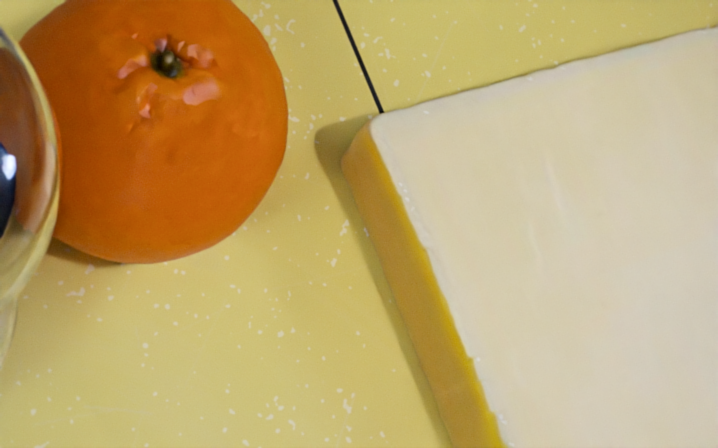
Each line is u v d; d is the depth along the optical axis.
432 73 0.324
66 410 0.278
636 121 0.306
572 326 0.287
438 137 0.290
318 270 0.301
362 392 0.296
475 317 0.281
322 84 0.315
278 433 0.288
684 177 0.306
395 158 0.286
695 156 0.308
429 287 0.285
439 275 0.282
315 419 0.292
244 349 0.292
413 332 0.299
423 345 0.296
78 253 0.287
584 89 0.305
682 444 0.286
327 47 0.318
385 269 0.302
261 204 0.302
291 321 0.296
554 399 0.281
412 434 0.297
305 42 0.317
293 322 0.296
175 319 0.289
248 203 0.268
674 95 0.311
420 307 0.292
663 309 0.294
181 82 0.249
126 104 0.245
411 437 0.297
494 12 0.334
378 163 0.288
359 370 0.298
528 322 0.284
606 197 0.298
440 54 0.326
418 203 0.284
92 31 0.251
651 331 0.292
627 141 0.304
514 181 0.293
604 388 0.285
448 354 0.286
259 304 0.295
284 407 0.290
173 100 0.247
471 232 0.286
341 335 0.299
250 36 0.268
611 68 0.309
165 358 0.286
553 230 0.292
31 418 0.275
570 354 0.285
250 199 0.267
